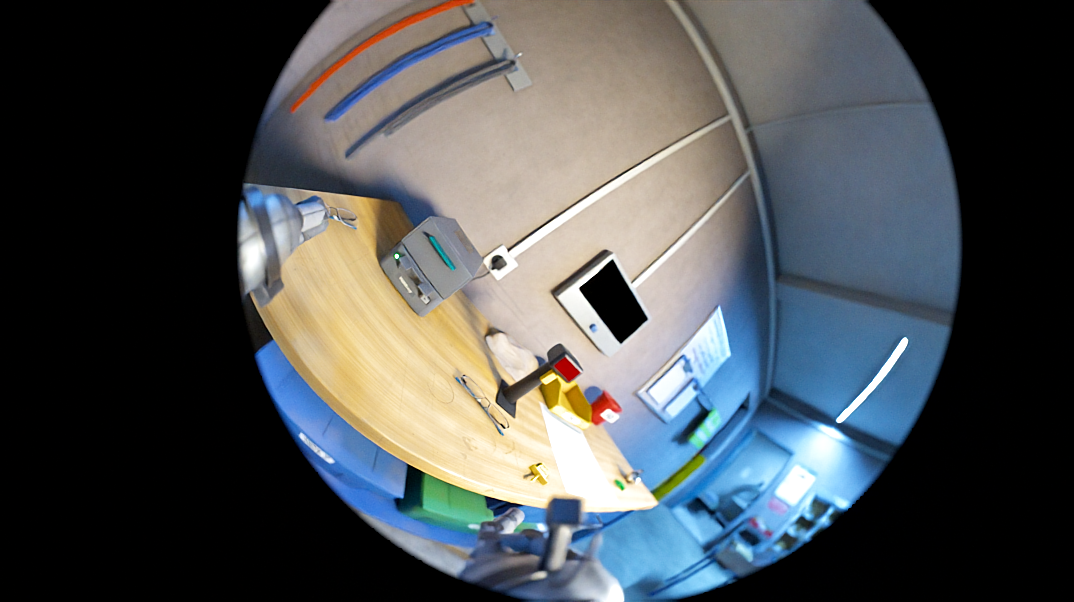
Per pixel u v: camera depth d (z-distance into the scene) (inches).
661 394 41.55
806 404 80.33
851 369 45.75
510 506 8.06
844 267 41.48
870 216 28.78
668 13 31.75
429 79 17.64
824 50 18.67
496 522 2.83
